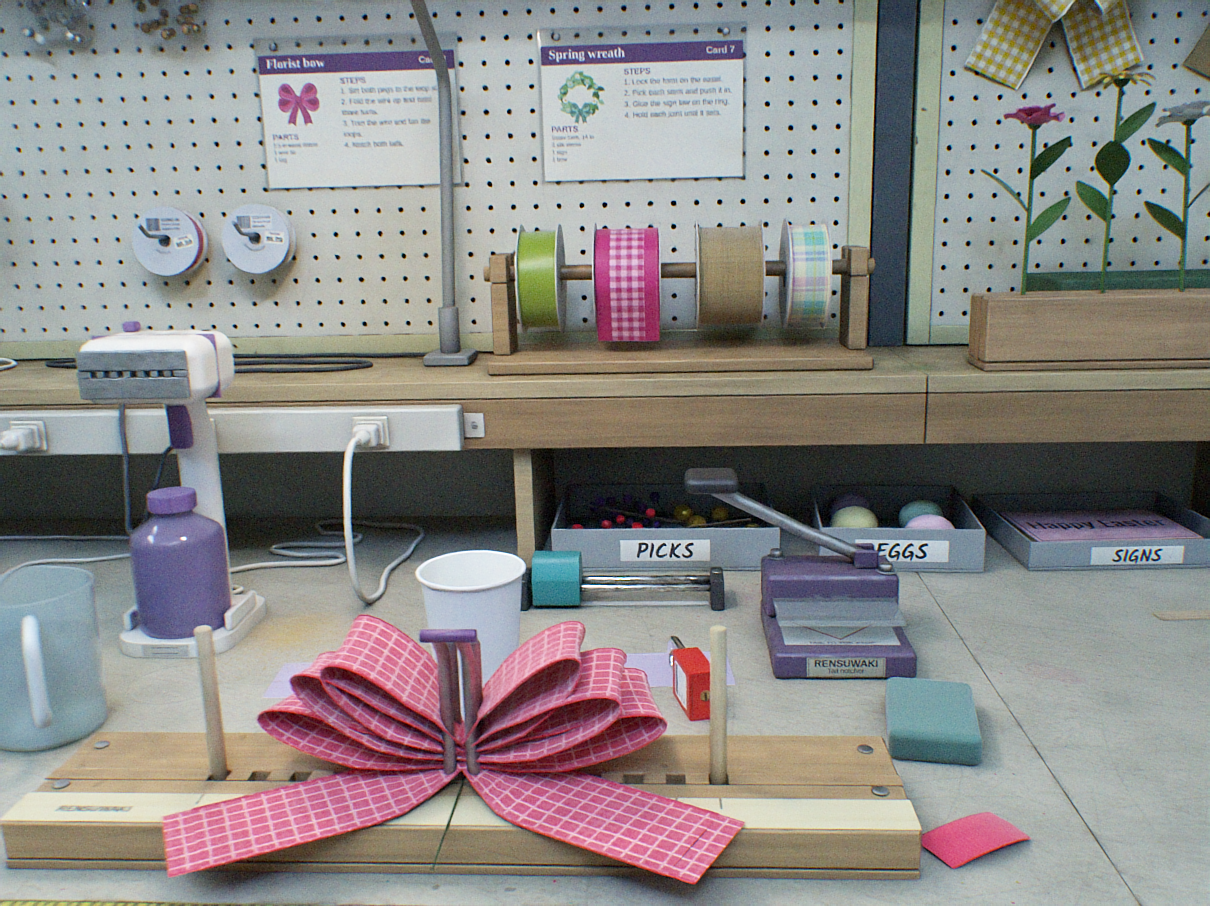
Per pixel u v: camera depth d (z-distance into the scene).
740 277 1.065
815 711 0.790
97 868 0.620
